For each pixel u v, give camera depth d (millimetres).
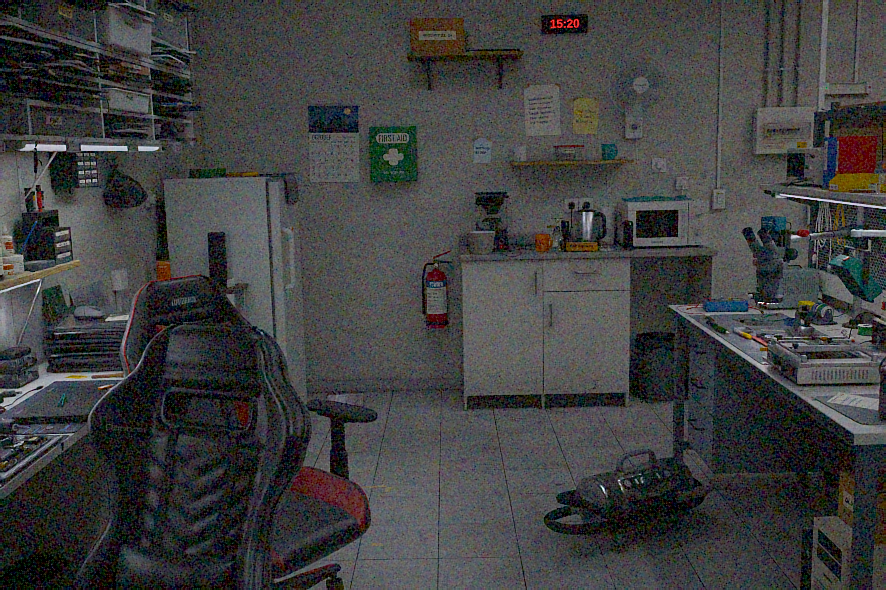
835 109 3616
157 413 2006
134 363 2589
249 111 5291
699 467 4102
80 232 3525
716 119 5300
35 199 3145
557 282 4940
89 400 2571
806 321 3203
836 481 3862
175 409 2028
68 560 2720
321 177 5346
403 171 5224
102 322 3058
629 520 3221
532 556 3240
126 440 1986
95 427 1966
